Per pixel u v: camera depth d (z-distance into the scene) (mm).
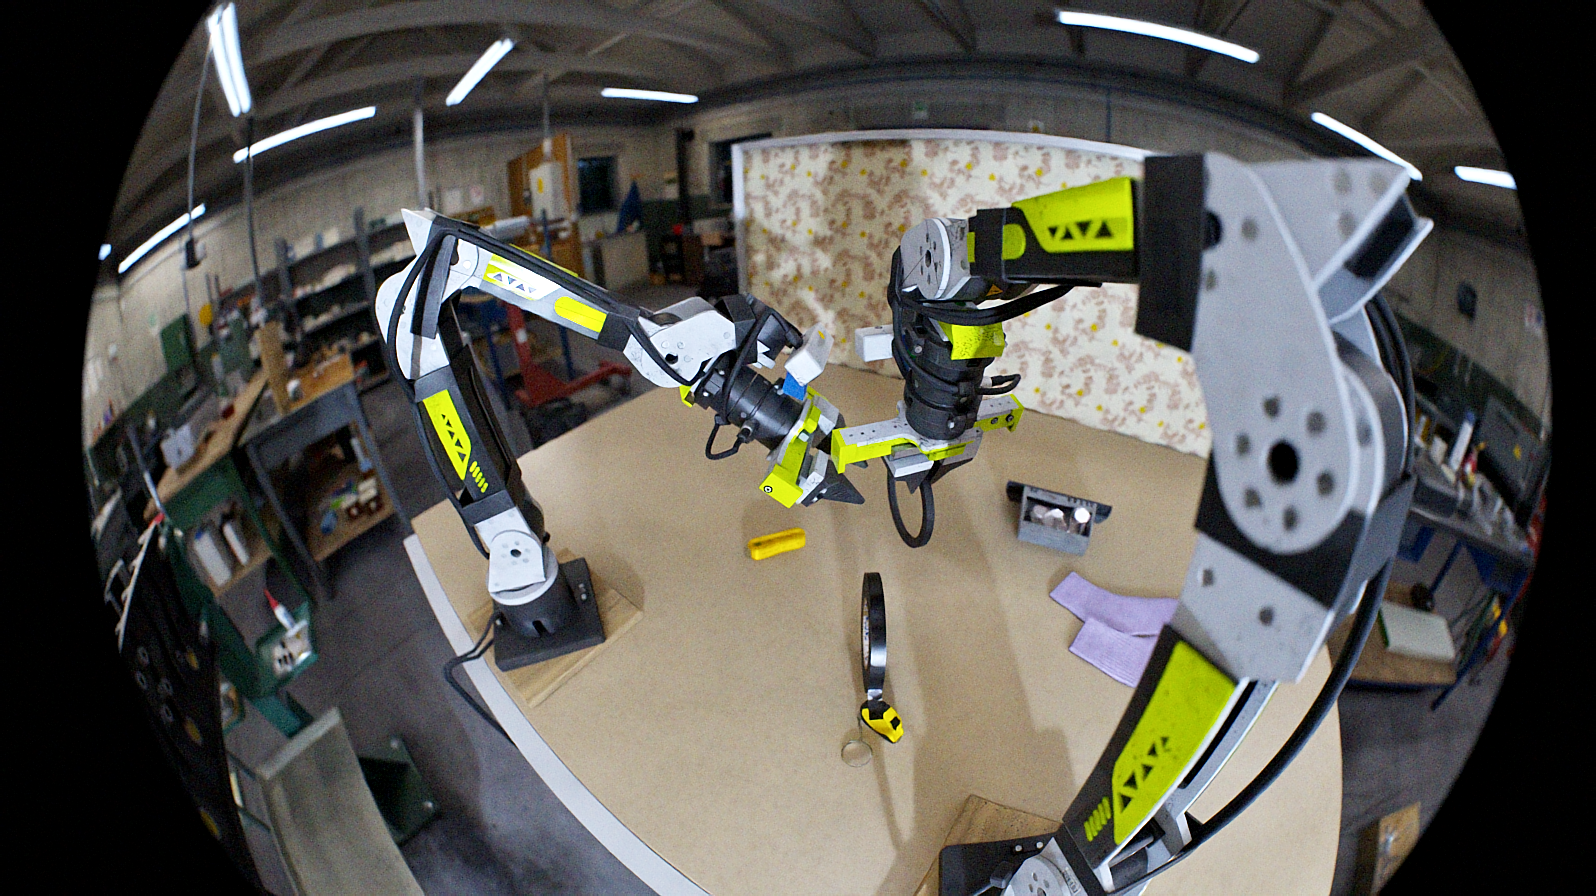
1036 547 588
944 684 413
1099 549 569
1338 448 52
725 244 6231
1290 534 64
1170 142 2985
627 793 297
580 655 420
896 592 535
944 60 3750
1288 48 1374
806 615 506
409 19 1233
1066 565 550
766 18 3848
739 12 3679
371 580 1285
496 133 4056
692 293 5872
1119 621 446
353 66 1956
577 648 423
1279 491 69
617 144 5714
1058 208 146
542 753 317
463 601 473
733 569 573
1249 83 2123
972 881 207
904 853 255
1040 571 546
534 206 4056
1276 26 1254
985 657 438
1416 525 395
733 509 685
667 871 234
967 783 310
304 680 718
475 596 485
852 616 504
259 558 785
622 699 391
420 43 2565
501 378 2687
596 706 378
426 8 1288
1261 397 75
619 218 6170
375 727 733
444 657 1076
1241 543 84
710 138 5732
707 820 284
